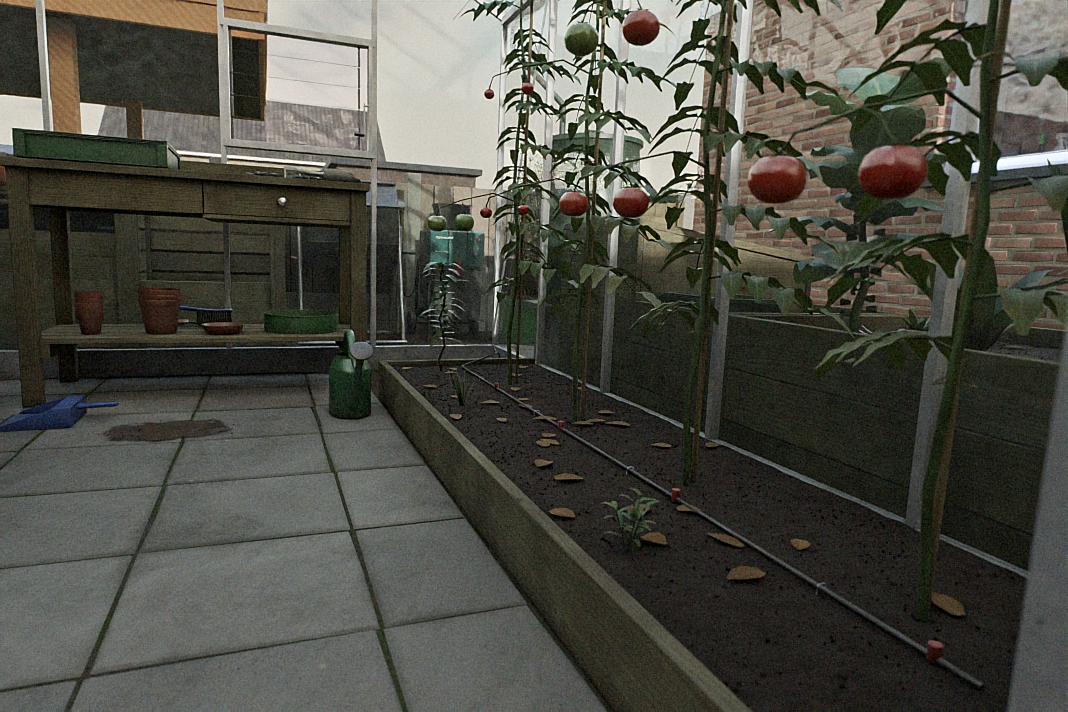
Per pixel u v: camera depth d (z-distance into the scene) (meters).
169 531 1.406
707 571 1.036
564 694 0.932
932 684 0.772
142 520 1.459
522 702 0.912
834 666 0.800
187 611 1.106
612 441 1.755
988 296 0.831
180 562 1.272
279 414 2.426
